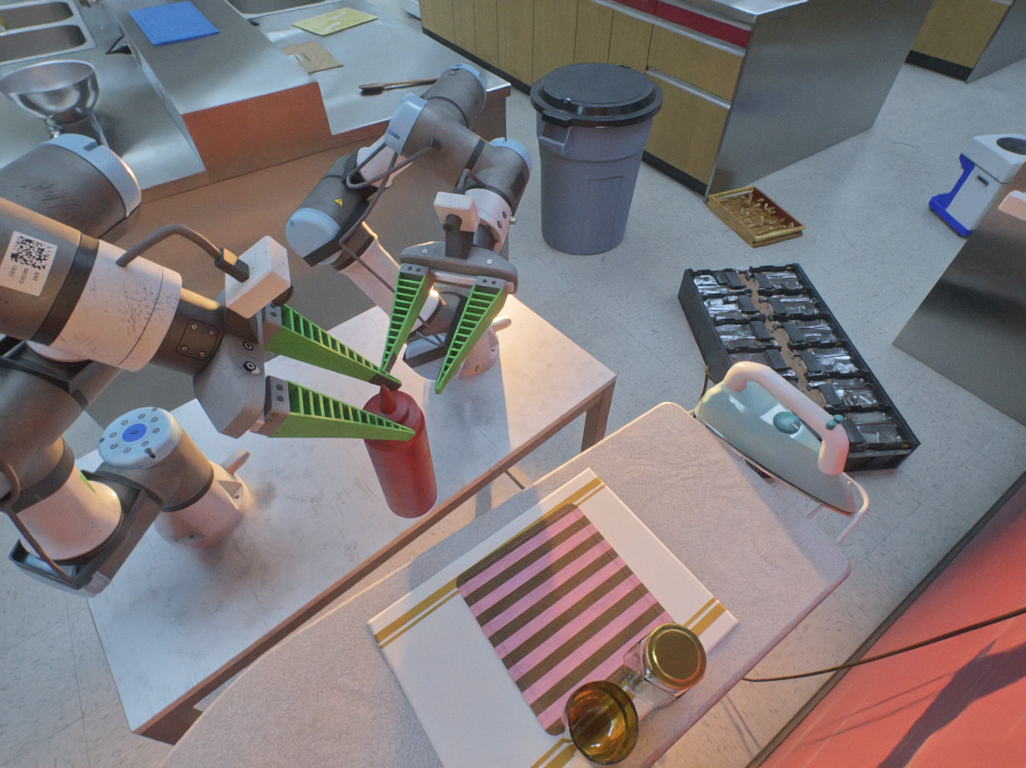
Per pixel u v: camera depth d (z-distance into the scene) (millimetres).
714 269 2627
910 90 3997
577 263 2665
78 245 276
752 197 3007
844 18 2682
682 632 609
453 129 585
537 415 955
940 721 666
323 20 2273
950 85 4051
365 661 699
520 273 2617
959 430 1995
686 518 826
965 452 1932
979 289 1932
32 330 267
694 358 2241
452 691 675
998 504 1745
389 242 1955
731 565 778
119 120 1669
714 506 839
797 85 2806
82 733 1393
